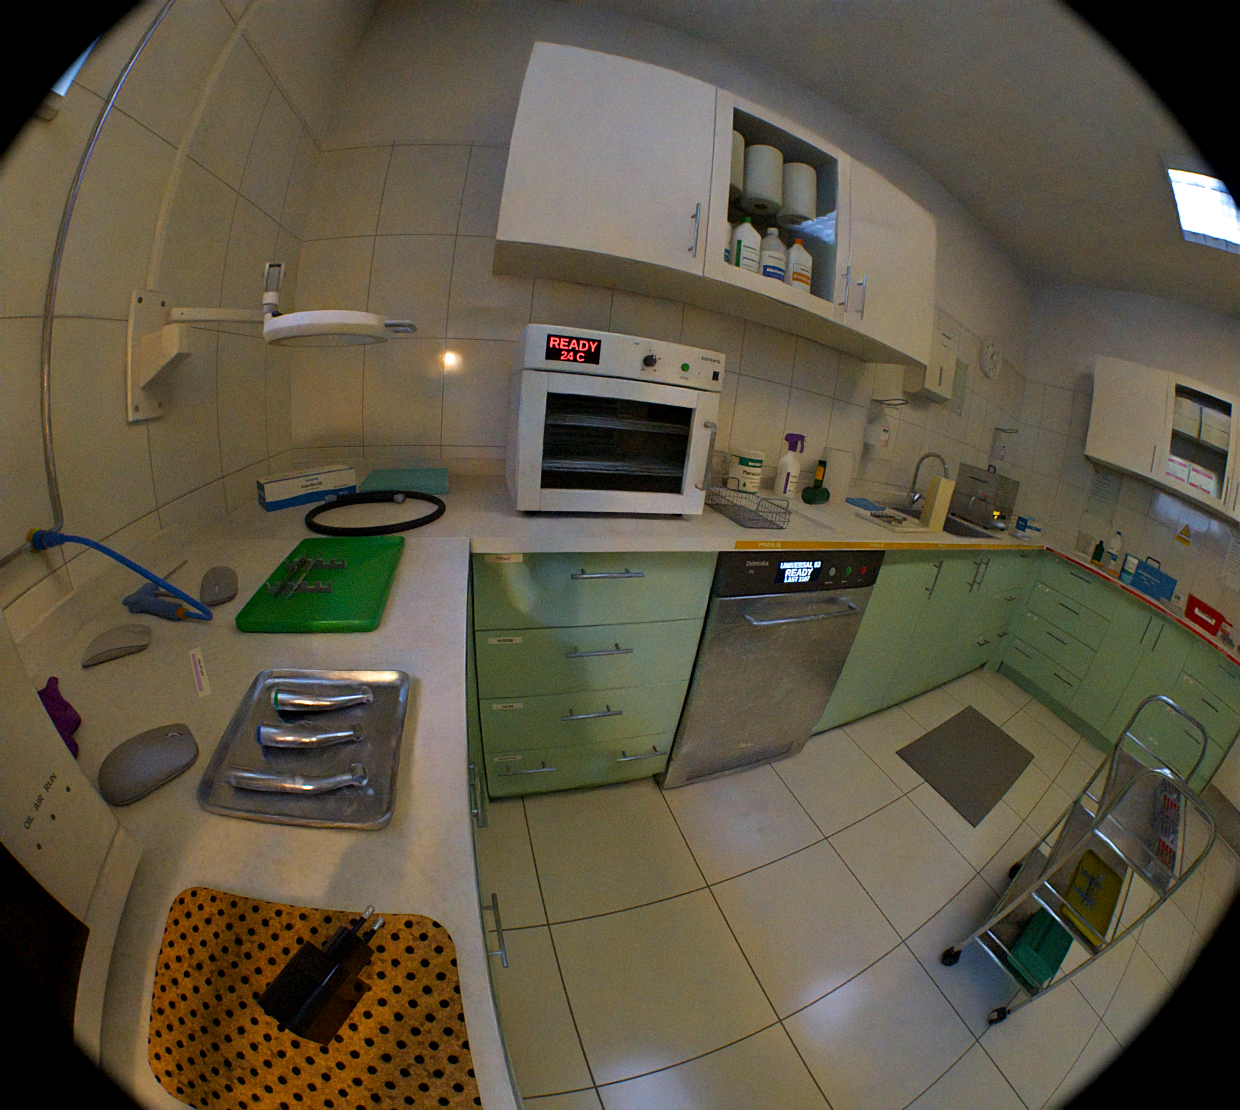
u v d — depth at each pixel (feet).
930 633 4.733
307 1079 0.171
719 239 2.896
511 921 2.584
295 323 1.169
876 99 2.751
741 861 3.274
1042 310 5.332
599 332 2.519
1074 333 4.678
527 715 3.223
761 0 1.638
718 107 2.337
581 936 2.529
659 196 2.640
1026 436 6.588
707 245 2.898
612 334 2.544
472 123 2.717
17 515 0.517
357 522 2.495
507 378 3.921
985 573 4.782
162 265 1.114
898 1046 1.165
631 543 2.749
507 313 3.669
